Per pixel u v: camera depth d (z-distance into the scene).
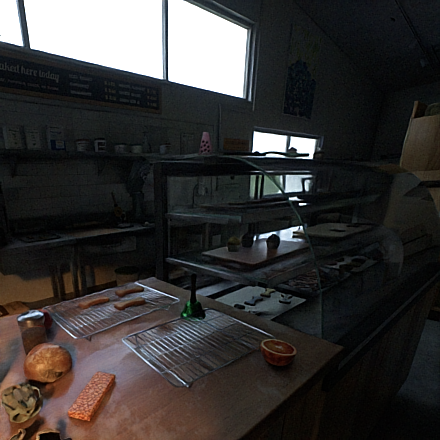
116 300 0.998
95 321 0.849
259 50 3.889
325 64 4.987
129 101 2.946
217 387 0.555
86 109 2.708
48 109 2.513
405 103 6.543
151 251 3.640
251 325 0.789
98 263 3.217
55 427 0.476
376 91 6.496
